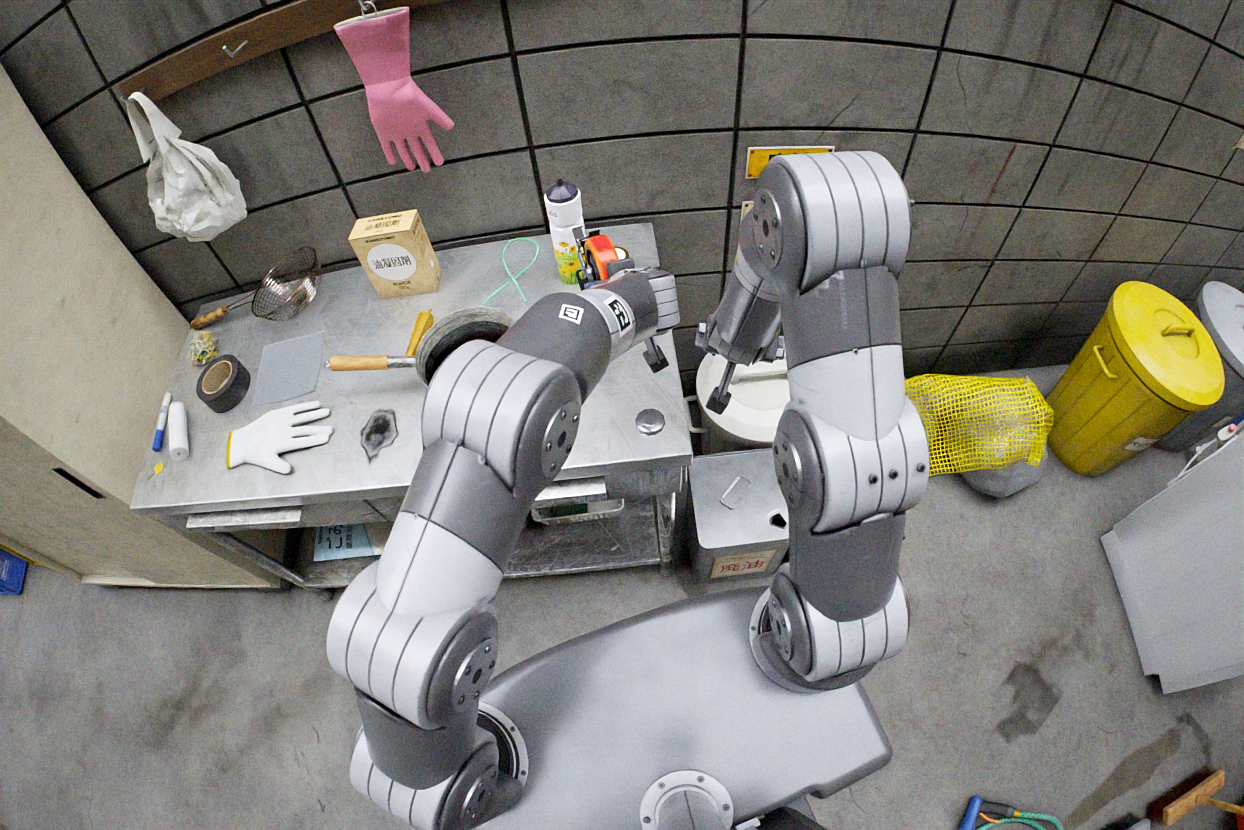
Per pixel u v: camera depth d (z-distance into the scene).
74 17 0.469
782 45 0.847
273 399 0.941
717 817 0.343
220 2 0.582
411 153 0.943
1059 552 1.529
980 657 1.385
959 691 1.340
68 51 0.512
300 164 0.900
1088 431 1.515
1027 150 1.049
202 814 1.116
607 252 0.761
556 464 0.362
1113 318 1.305
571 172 1.046
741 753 0.483
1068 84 0.884
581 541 1.446
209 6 0.580
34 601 1.417
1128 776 1.119
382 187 0.994
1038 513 1.605
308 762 1.254
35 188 0.603
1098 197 1.167
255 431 0.877
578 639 0.550
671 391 0.926
